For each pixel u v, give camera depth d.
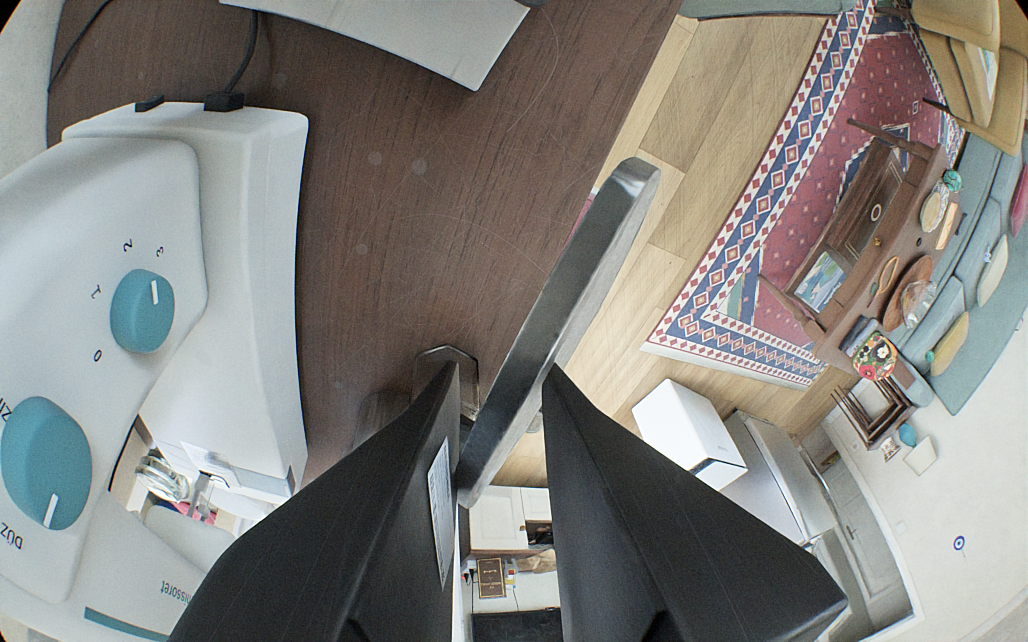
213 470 0.271
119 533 0.074
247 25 0.124
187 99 0.141
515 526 1.696
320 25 0.132
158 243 0.094
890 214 0.693
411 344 0.306
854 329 0.858
